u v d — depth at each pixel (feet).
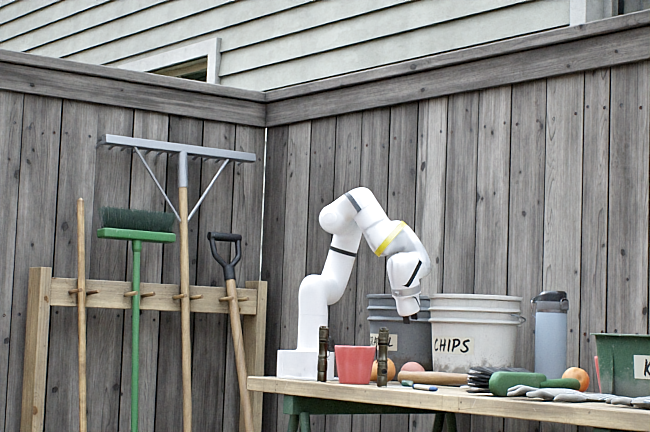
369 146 14.459
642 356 9.517
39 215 14.307
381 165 14.264
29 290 13.972
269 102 16.017
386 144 14.225
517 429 12.314
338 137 14.922
